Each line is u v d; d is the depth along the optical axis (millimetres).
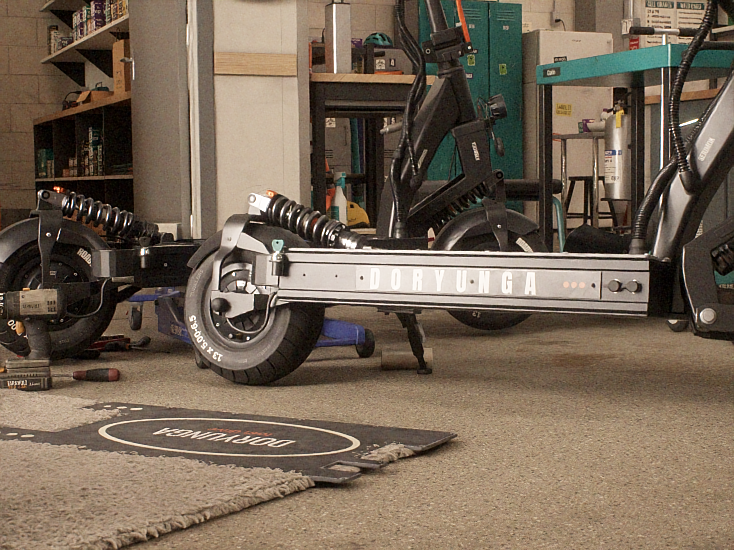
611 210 9229
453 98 3447
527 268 2269
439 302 2346
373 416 2372
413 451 2021
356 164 7382
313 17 10101
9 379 2693
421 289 2366
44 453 1986
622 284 2172
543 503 1719
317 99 5638
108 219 3107
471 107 3480
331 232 2647
